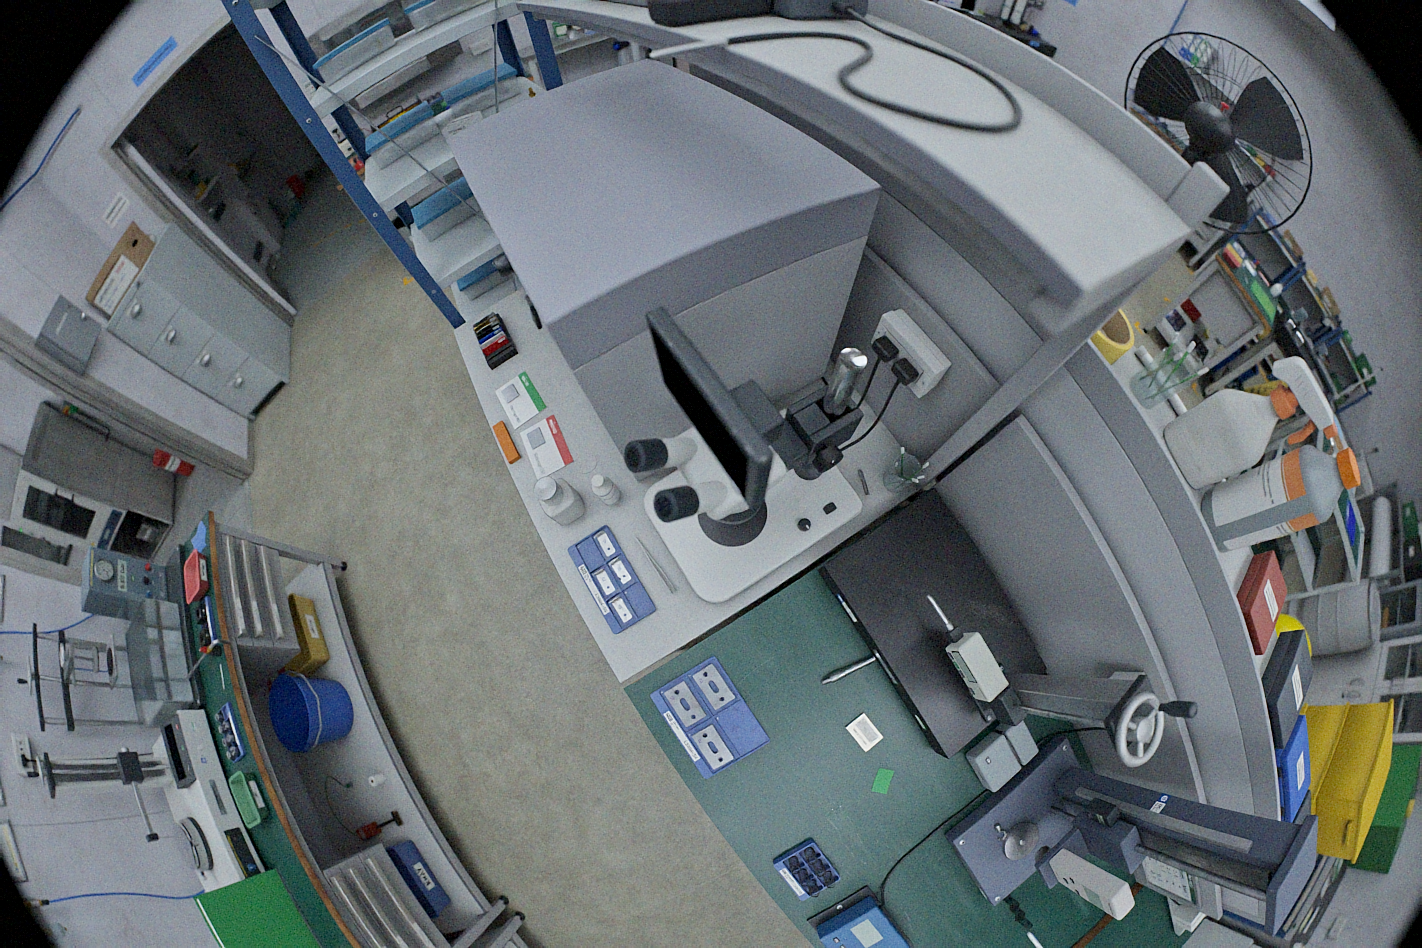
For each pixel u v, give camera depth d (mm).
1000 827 597
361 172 1247
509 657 1492
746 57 191
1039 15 1603
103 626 484
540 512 805
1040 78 178
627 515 800
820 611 753
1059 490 498
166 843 382
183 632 709
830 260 512
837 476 779
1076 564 525
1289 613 1355
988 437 619
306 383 1854
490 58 1386
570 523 799
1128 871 362
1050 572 589
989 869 585
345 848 1117
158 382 986
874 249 591
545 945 1195
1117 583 458
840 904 614
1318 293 979
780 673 730
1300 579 1418
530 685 1468
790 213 400
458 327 926
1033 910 577
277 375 1750
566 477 820
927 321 560
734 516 646
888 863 636
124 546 1322
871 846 647
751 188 410
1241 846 185
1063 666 649
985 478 638
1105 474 435
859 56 193
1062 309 169
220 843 470
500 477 1660
